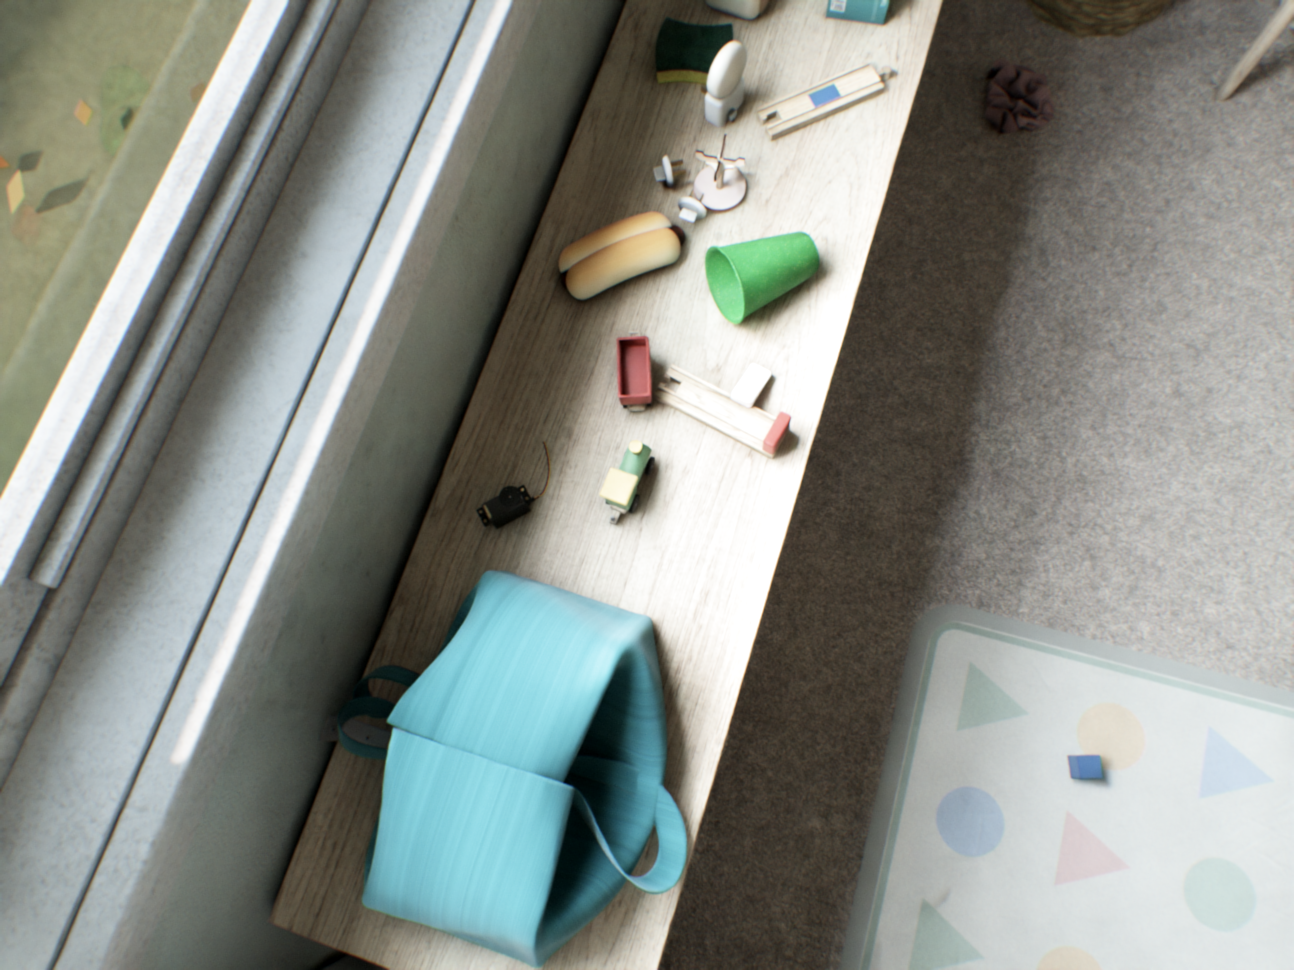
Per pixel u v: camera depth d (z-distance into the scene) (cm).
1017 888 137.6
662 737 81.7
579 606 84.4
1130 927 135.2
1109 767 141.1
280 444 67.4
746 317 97.8
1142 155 168.2
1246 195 164.7
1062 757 141.9
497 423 96.6
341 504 79.4
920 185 169.8
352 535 83.2
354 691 85.6
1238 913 134.7
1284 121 168.0
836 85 102.9
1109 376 157.9
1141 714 142.7
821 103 102.4
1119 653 145.5
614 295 99.5
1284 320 158.3
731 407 94.0
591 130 105.1
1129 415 155.9
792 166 102.1
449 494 95.0
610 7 109.3
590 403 96.5
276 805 84.0
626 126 104.9
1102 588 148.8
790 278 93.7
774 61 105.7
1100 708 143.4
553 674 75.7
